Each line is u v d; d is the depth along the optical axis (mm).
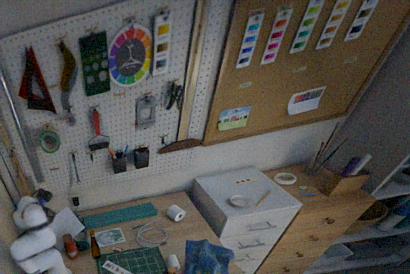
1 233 1205
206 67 987
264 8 865
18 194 1445
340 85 1072
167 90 1045
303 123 1191
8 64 947
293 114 1161
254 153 1327
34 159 1249
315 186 1246
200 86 1039
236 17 876
